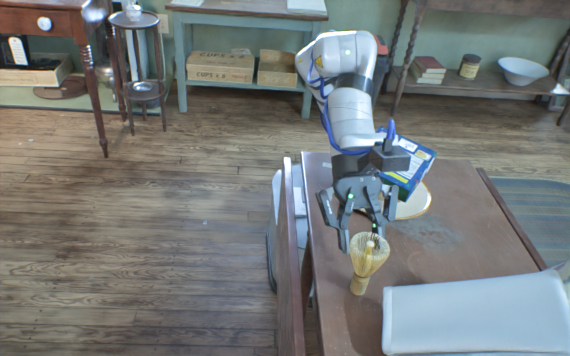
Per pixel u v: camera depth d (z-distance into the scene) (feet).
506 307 1.870
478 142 8.533
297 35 9.226
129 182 6.788
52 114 8.176
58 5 5.633
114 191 6.596
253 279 5.482
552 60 9.685
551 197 7.275
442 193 3.168
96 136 7.712
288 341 2.457
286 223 2.931
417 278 2.519
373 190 2.286
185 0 7.536
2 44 9.003
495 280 1.942
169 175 6.998
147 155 7.379
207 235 6.020
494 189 3.366
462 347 1.853
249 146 7.822
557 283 1.829
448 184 3.260
